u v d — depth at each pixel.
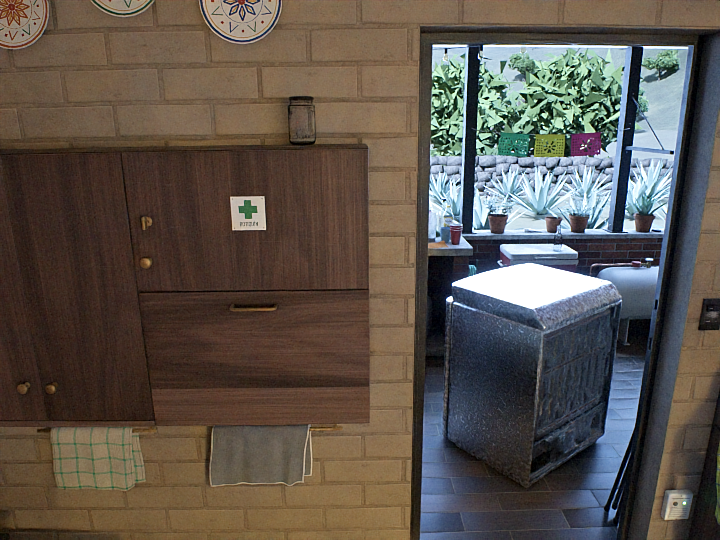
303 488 2.016
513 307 2.619
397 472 2.005
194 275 1.473
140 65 1.606
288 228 1.442
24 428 1.929
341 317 1.513
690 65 1.753
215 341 1.527
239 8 1.558
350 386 1.572
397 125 1.665
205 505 2.034
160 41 1.586
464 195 4.690
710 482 1.976
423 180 1.900
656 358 2.035
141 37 1.582
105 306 1.492
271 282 1.482
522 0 1.571
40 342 1.518
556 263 4.392
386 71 1.621
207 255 1.458
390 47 1.601
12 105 1.629
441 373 4.055
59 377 1.549
